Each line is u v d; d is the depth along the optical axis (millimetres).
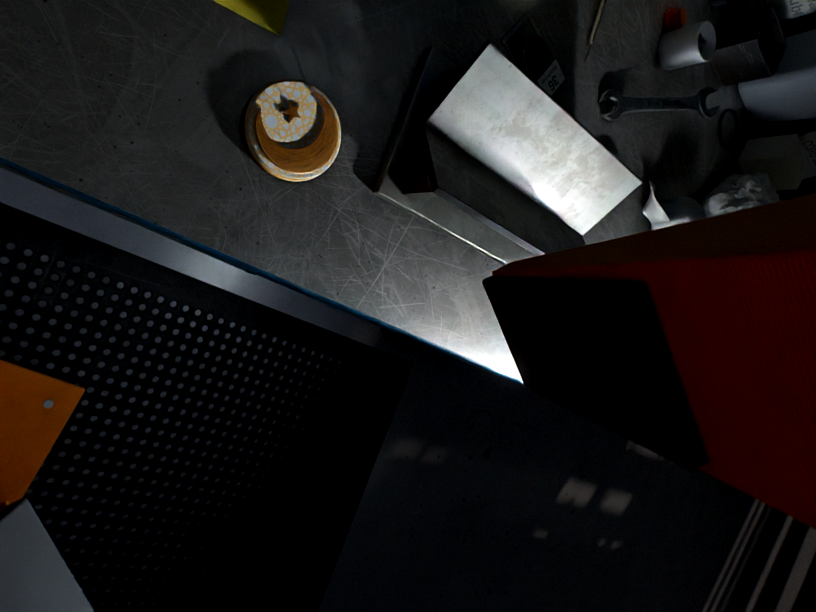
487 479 1890
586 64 572
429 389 1676
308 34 390
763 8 679
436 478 1745
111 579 1198
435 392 1692
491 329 541
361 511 1585
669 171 695
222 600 1353
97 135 322
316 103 391
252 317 1306
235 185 374
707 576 3149
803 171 785
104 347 1120
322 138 394
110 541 1177
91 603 1178
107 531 1171
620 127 621
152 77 335
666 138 681
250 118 364
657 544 2719
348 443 1514
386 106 436
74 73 311
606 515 2390
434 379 1682
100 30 315
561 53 547
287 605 1467
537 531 2104
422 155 419
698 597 3113
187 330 1216
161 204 348
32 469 1062
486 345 539
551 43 537
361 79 420
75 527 1135
